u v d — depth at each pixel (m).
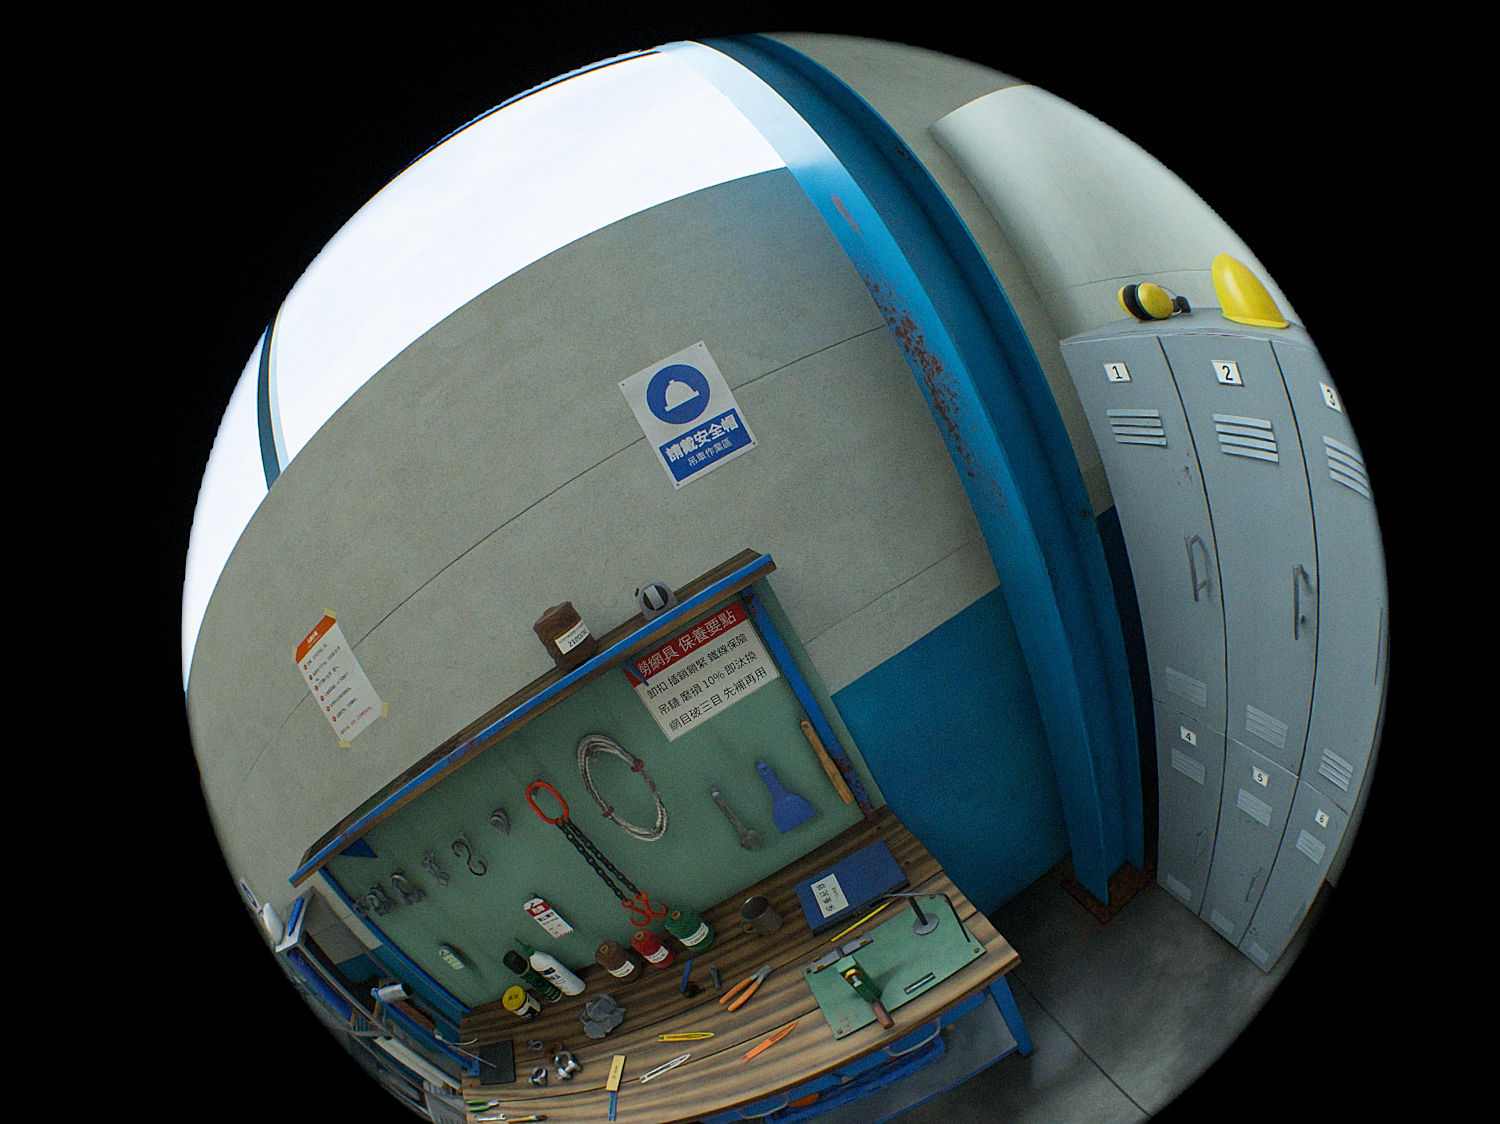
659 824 1.318
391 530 1.066
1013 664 1.626
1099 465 1.554
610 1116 0.898
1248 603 0.764
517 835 1.313
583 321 1.080
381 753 1.173
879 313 1.257
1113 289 1.067
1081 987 1.421
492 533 1.151
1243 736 0.900
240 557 0.880
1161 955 1.314
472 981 1.379
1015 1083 1.204
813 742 1.419
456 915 1.313
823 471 1.327
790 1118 1.209
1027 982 1.571
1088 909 1.679
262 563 0.928
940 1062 1.301
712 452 1.243
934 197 0.897
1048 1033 1.328
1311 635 0.601
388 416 0.988
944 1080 1.227
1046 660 1.336
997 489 1.145
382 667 1.131
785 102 0.721
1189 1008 1.018
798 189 1.104
